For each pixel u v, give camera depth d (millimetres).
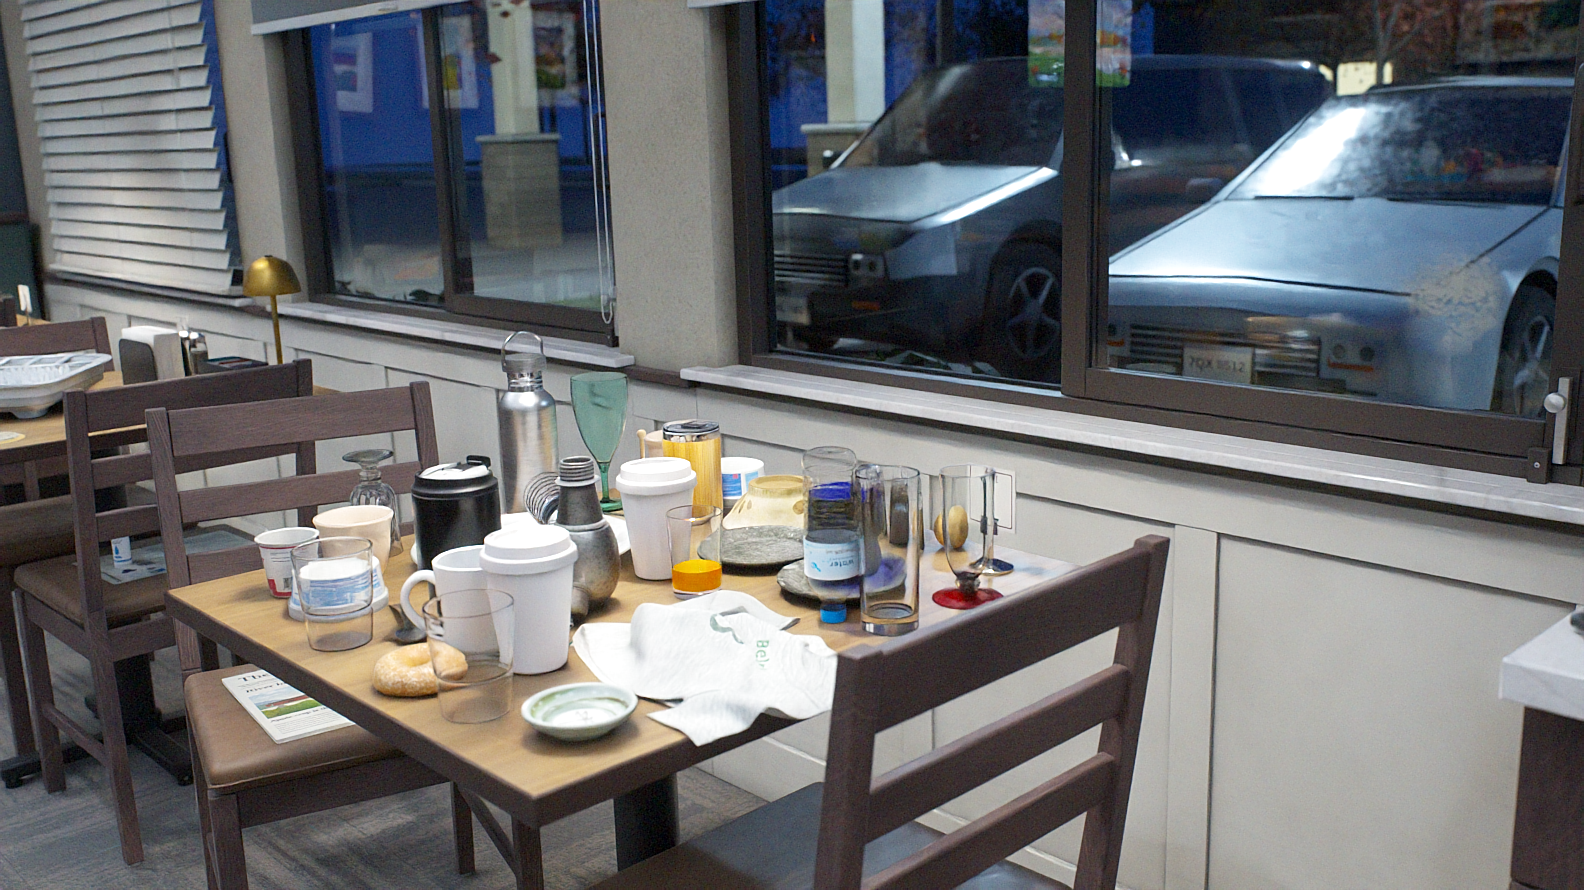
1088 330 2113
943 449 2259
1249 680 1938
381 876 2503
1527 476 1666
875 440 2365
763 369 2620
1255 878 1985
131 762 3000
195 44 4012
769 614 1483
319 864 2551
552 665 1354
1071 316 2122
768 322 2666
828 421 2440
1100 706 1351
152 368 2910
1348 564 1806
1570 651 1033
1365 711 1823
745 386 2524
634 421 2848
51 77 4901
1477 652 1705
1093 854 1443
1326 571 1829
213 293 4284
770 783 2723
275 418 2238
